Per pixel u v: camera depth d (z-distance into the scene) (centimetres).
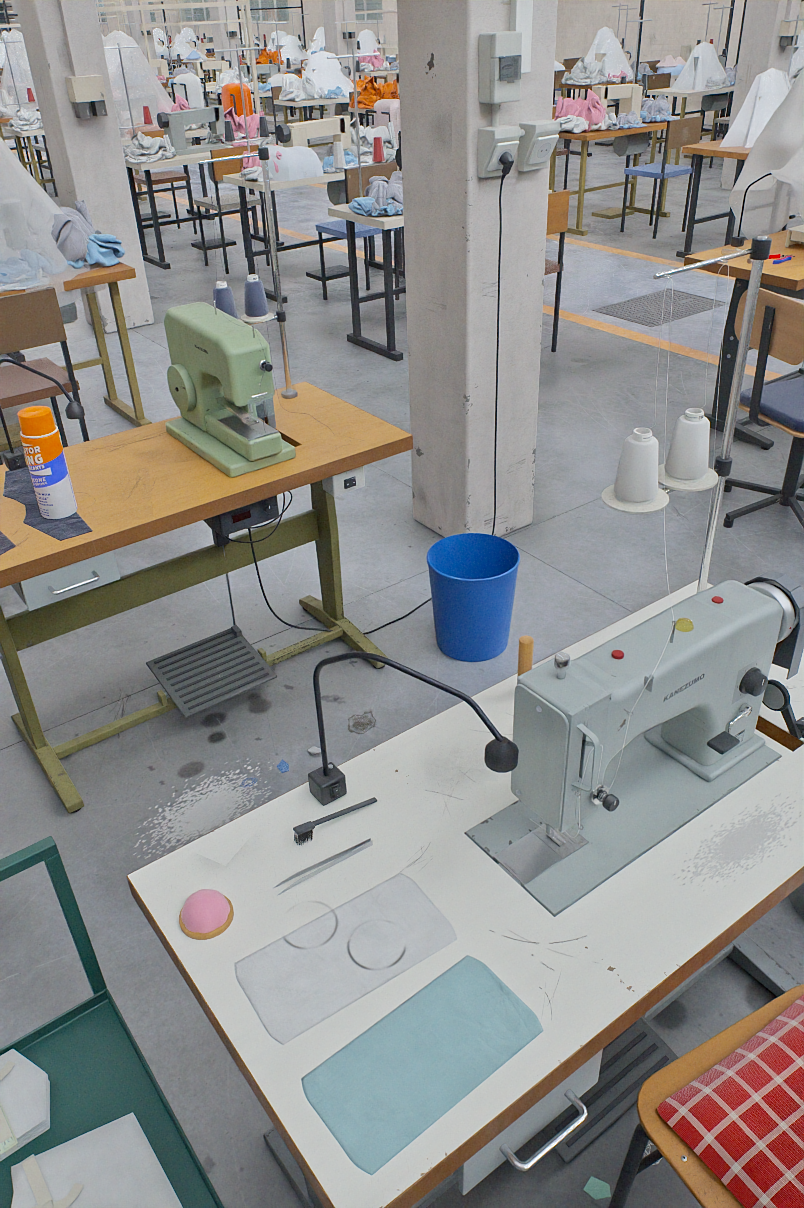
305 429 253.4
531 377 326.0
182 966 113.8
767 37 834.7
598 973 110.9
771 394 340.0
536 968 111.8
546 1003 107.9
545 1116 106.2
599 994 108.6
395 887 122.6
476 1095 99.2
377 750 145.0
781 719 147.7
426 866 125.4
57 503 211.9
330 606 299.2
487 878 123.3
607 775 138.2
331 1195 91.4
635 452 138.7
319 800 135.3
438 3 258.8
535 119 279.3
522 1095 99.0
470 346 302.9
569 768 112.7
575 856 125.6
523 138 276.8
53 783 243.7
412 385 335.3
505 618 283.6
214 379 238.3
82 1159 120.3
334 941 115.9
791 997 141.2
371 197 493.9
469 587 270.7
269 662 283.6
